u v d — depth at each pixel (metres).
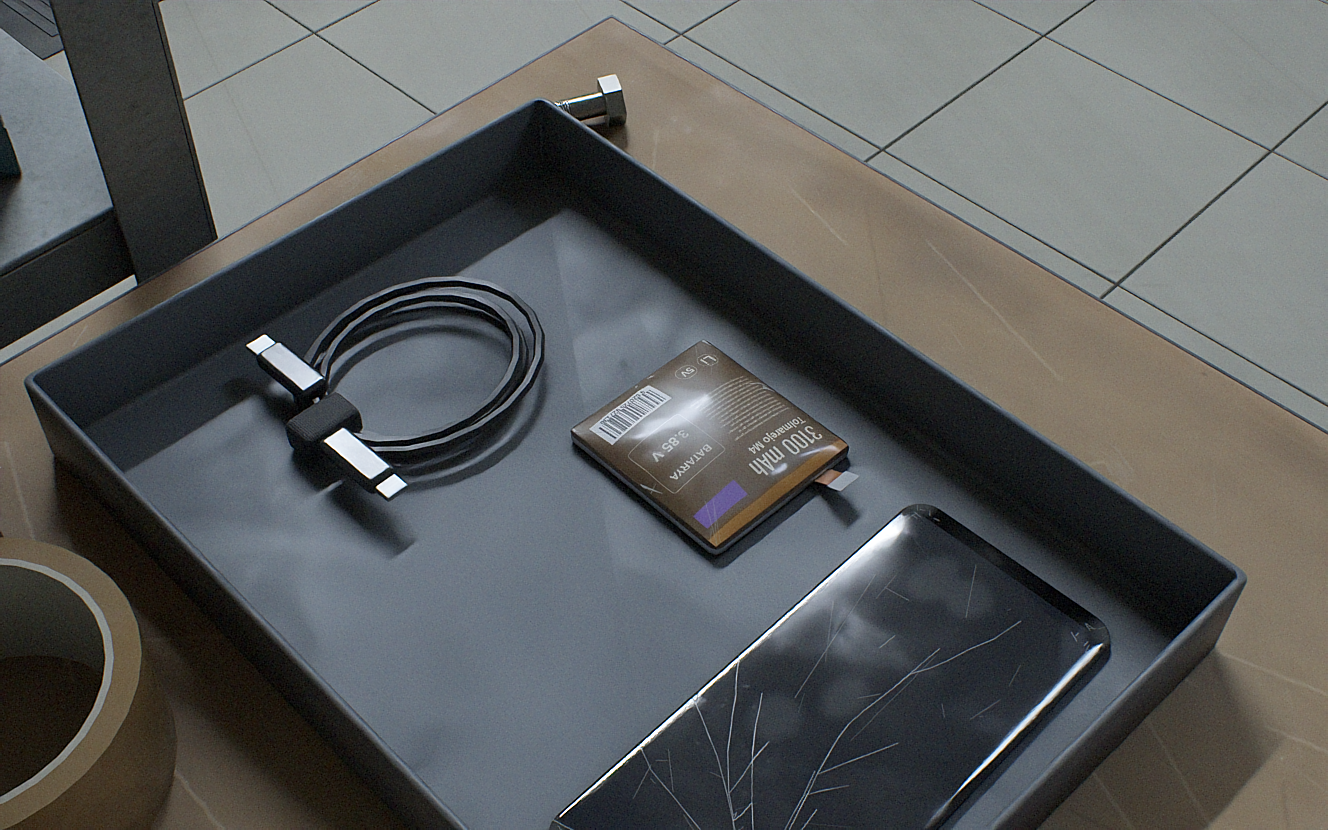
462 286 0.560
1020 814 0.409
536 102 0.591
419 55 2.074
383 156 0.622
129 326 0.512
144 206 0.590
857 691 0.460
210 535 0.496
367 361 0.546
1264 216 1.894
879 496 0.511
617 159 0.574
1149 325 1.771
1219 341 1.758
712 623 0.478
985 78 2.065
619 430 0.516
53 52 2.059
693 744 0.448
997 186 1.923
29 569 0.436
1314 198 1.917
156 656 0.471
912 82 2.054
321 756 0.450
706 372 0.533
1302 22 2.155
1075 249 1.851
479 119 0.638
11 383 0.541
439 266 0.578
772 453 0.510
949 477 0.517
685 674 0.466
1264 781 0.450
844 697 0.458
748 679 0.462
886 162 1.948
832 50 2.096
